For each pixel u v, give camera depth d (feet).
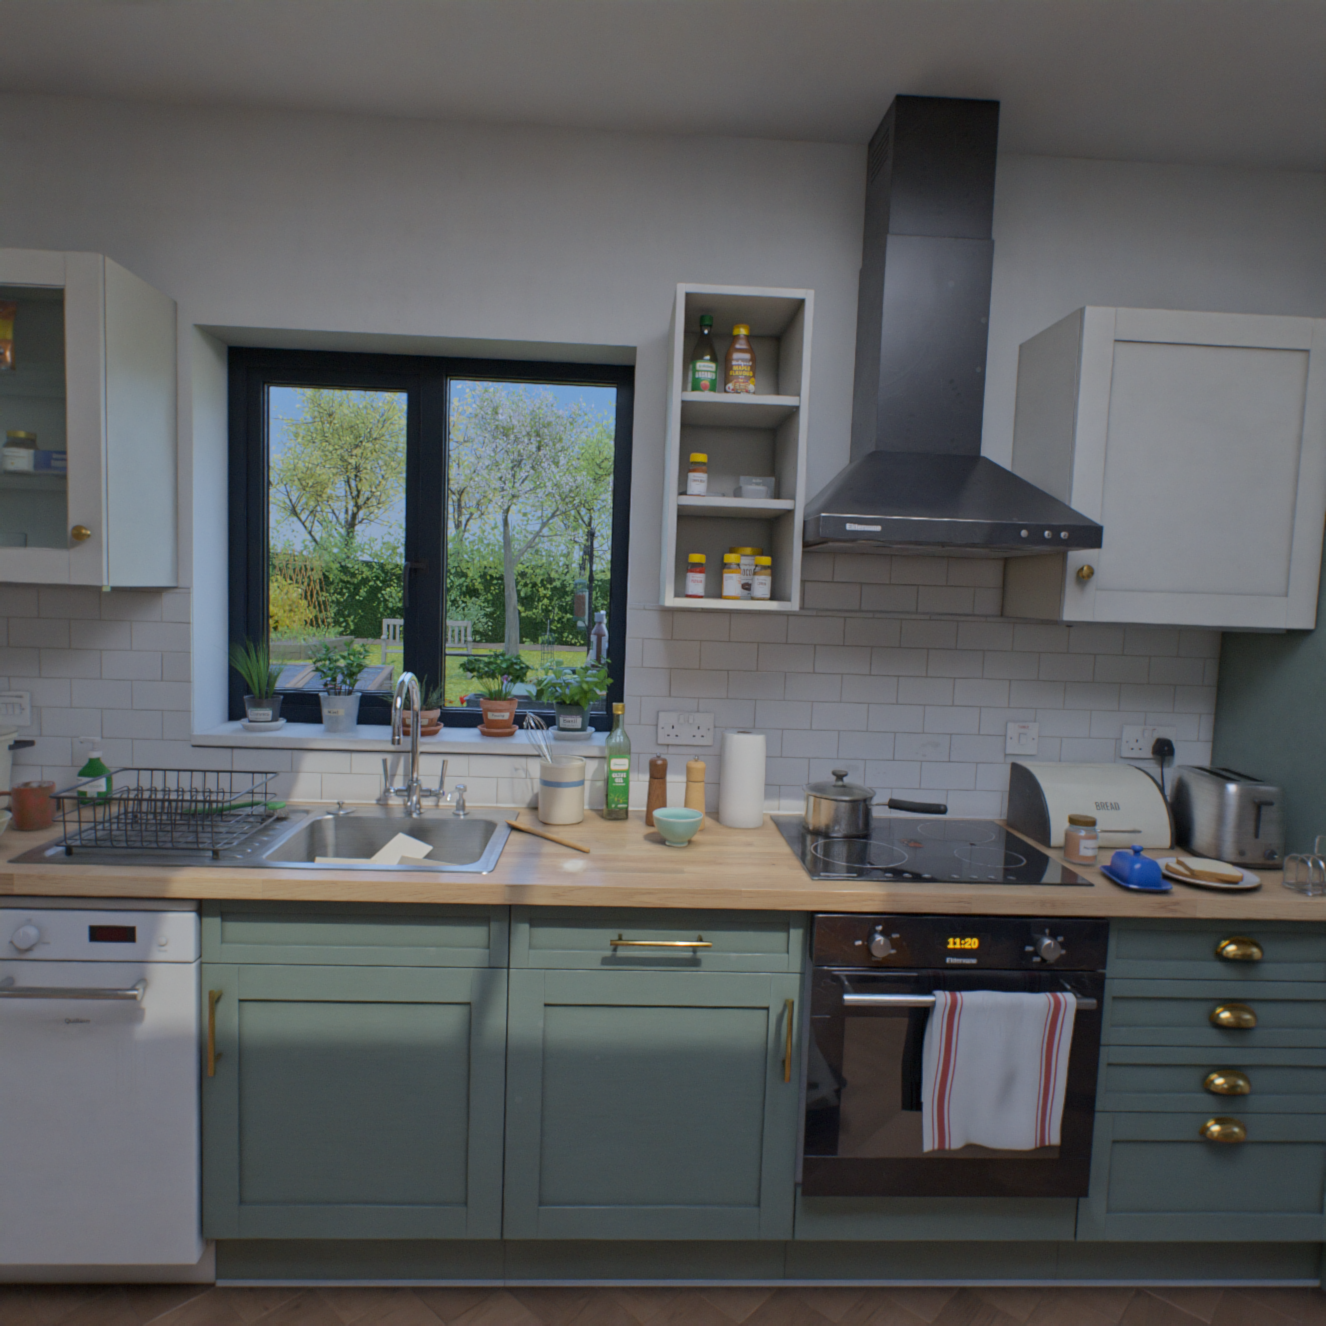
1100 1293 6.410
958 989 5.888
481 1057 5.922
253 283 7.288
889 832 7.228
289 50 6.381
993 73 6.346
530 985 5.898
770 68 6.385
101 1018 5.741
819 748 7.779
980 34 5.915
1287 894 6.074
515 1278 6.282
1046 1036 5.731
